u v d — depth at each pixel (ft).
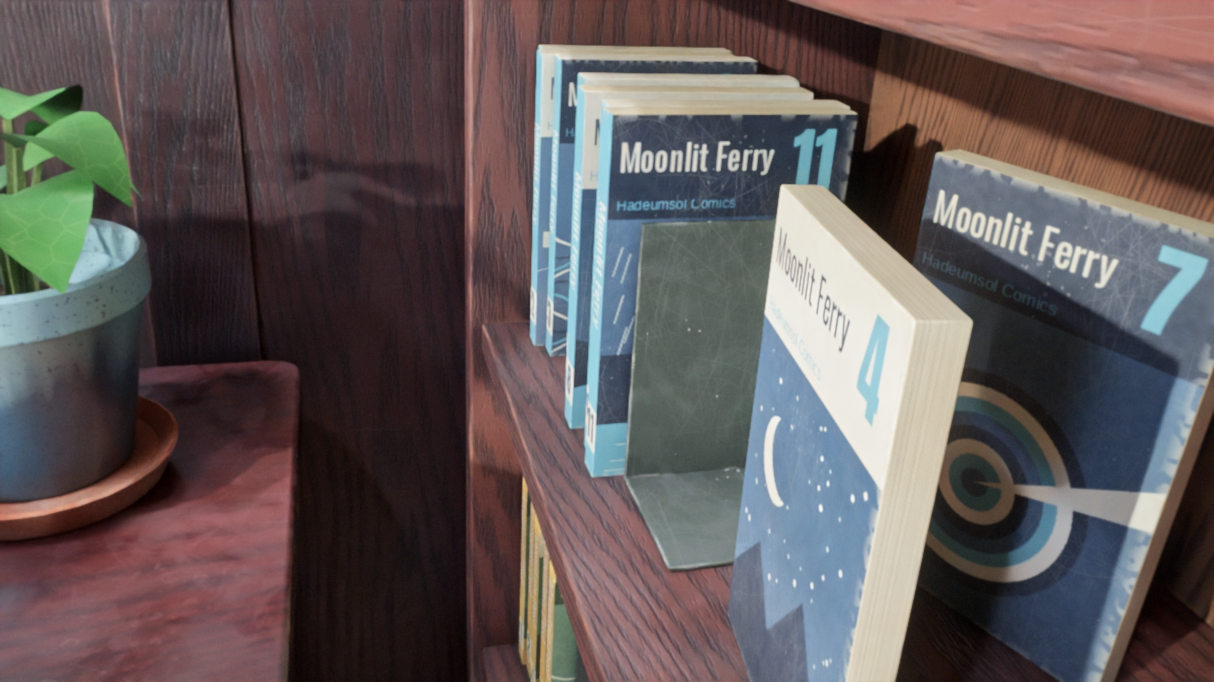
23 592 1.549
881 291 0.828
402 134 2.235
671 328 1.526
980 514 1.295
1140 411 1.099
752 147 1.460
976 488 1.291
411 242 2.340
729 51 1.969
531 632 2.366
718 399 1.598
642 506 1.542
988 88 1.777
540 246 1.979
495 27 1.919
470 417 2.250
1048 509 1.214
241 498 1.807
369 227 2.302
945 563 1.356
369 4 2.110
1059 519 1.205
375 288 2.364
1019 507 1.246
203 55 2.064
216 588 1.581
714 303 1.526
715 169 1.459
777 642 1.113
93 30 2.006
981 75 1.795
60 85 2.032
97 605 1.531
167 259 2.212
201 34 2.047
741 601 1.263
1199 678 1.273
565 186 1.885
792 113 1.456
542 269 1.999
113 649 1.449
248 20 2.066
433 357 2.472
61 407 1.623
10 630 1.473
